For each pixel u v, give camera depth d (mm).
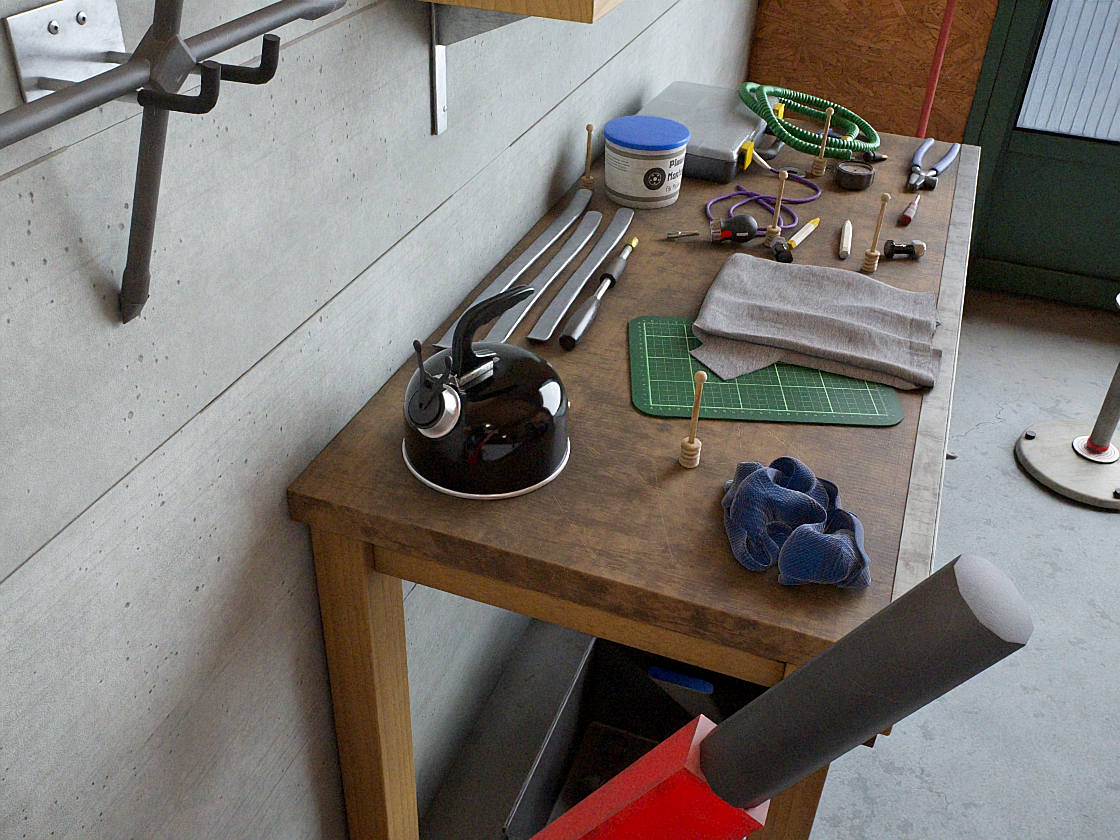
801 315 1303
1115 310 3169
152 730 910
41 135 647
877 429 1150
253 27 697
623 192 1599
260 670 1068
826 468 1089
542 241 1482
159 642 890
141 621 859
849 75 2883
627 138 1558
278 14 720
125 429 786
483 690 1857
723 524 1010
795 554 931
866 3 2773
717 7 2397
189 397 852
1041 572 2234
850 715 368
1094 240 3101
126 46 697
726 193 1667
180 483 866
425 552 1008
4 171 627
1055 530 2349
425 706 1580
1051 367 2921
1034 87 2940
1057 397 2797
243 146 844
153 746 917
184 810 990
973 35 2726
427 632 1514
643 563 962
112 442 776
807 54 2892
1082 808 1762
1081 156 2976
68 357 713
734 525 979
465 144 1252
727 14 2520
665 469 1078
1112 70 2853
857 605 928
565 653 1999
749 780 404
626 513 1018
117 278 741
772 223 1502
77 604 779
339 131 977
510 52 1318
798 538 938
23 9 613
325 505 1021
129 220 739
